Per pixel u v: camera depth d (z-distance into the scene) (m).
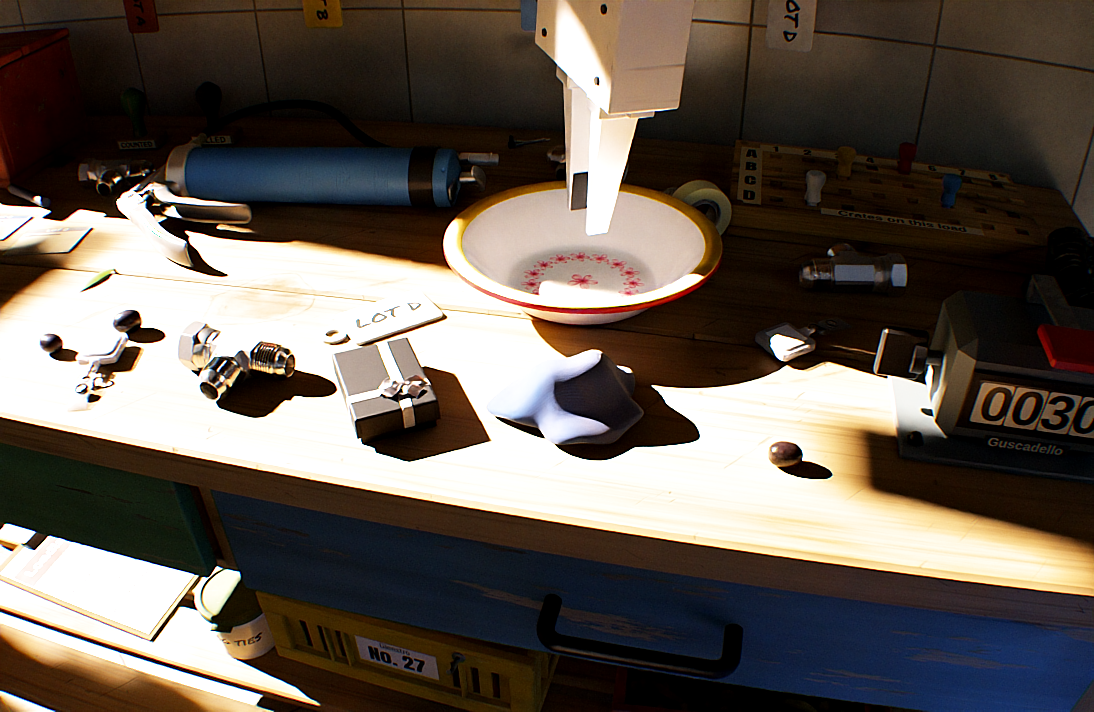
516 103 0.995
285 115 1.075
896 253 0.679
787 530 0.479
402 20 0.965
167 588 1.139
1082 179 0.869
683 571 0.493
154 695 1.002
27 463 0.633
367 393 0.552
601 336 0.642
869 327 0.648
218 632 1.020
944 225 0.723
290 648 0.901
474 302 0.684
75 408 0.581
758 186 0.785
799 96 0.907
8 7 1.065
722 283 0.703
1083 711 0.531
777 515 0.489
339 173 0.799
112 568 1.166
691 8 0.496
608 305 0.586
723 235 0.774
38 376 0.615
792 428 0.552
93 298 0.708
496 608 0.583
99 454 0.571
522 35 0.944
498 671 0.801
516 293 0.600
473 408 0.575
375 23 0.974
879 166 0.831
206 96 0.954
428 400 0.545
